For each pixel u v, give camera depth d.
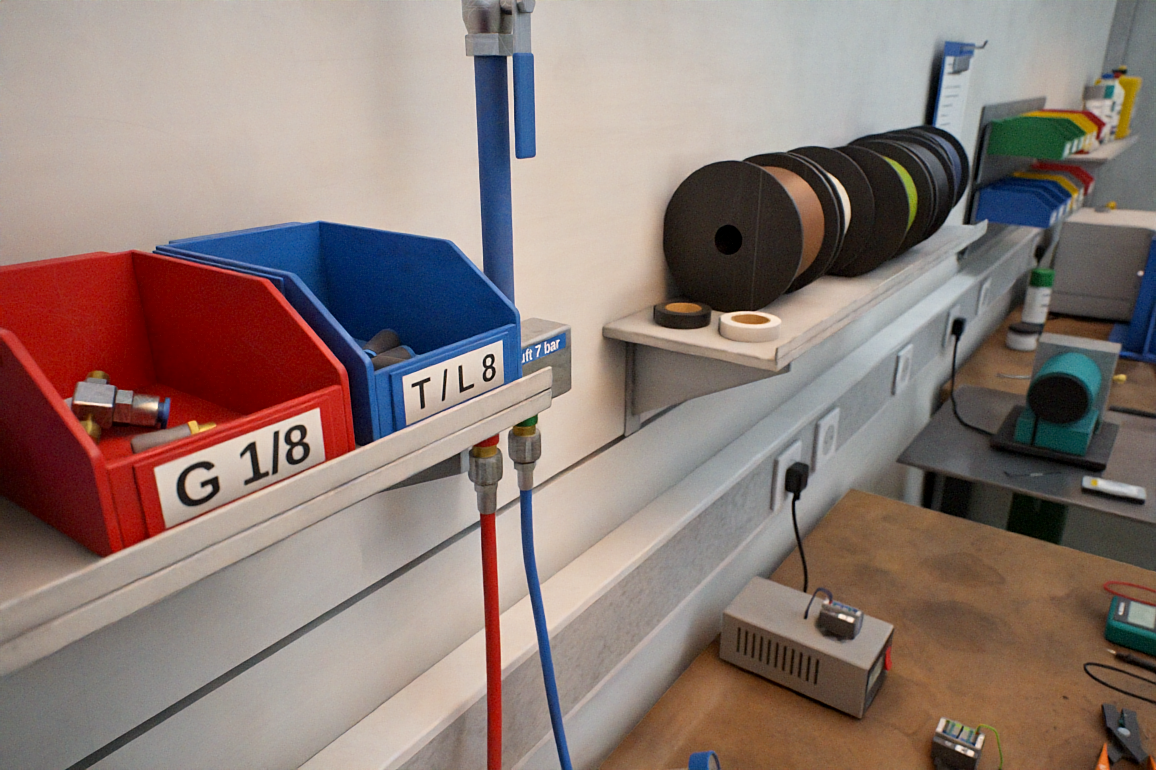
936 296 1.950
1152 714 1.091
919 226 1.072
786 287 0.844
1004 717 1.083
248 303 0.377
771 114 1.070
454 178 0.638
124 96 0.436
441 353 0.399
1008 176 2.357
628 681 1.072
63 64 0.411
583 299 0.812
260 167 0.506
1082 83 3.236
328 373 0.357
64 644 0.266
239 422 0.317
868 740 1.044
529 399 0.439
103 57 0.425
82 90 0.420
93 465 0.277
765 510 1.202
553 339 0.623
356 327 0.522
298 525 0.331
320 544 0.605
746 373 0.831
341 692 0.654
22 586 0.279
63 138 0.417
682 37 0.860
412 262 0.474
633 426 0.939
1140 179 3.654
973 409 1.931
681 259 0.906
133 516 0.291
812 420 1.291
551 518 0.846
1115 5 3.503
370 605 0.660
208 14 0.463
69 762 0.487
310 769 0.630
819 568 1.403
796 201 0.857
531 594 0.698
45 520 0.317
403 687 0.713
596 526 0.924
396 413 0.380
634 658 1.072
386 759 0.638
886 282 0.973
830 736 1.050
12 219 0.407
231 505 0.305
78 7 0.412
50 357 0.406
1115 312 2.733
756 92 1.022
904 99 1.502
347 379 0.355
